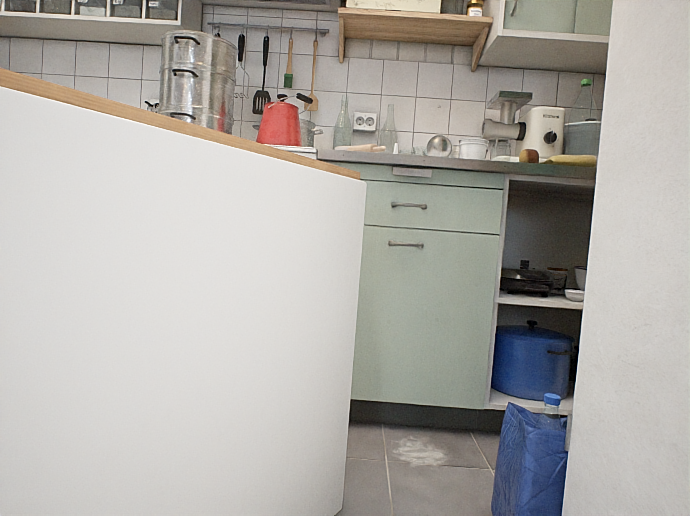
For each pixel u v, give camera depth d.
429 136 2.091
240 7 2.083
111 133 0.550
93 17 1.878
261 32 2.087
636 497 0.692
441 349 1.565
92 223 0.541
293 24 2.081
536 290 1.663
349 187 1.021
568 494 0.901
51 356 0.515
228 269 0.733
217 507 0.761
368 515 1.114
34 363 0.500
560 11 1.772
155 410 0.640
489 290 1.551
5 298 0.471
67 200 0.514
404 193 1.541
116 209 0.564
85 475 0.561
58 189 0.505
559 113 1.684
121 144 0.562
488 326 1.557
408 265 1.553
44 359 0.509
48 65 2.120
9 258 0.471
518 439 1.049
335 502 1.098
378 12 1.843
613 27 0.860
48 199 0.497
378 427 1.626
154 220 0.611
